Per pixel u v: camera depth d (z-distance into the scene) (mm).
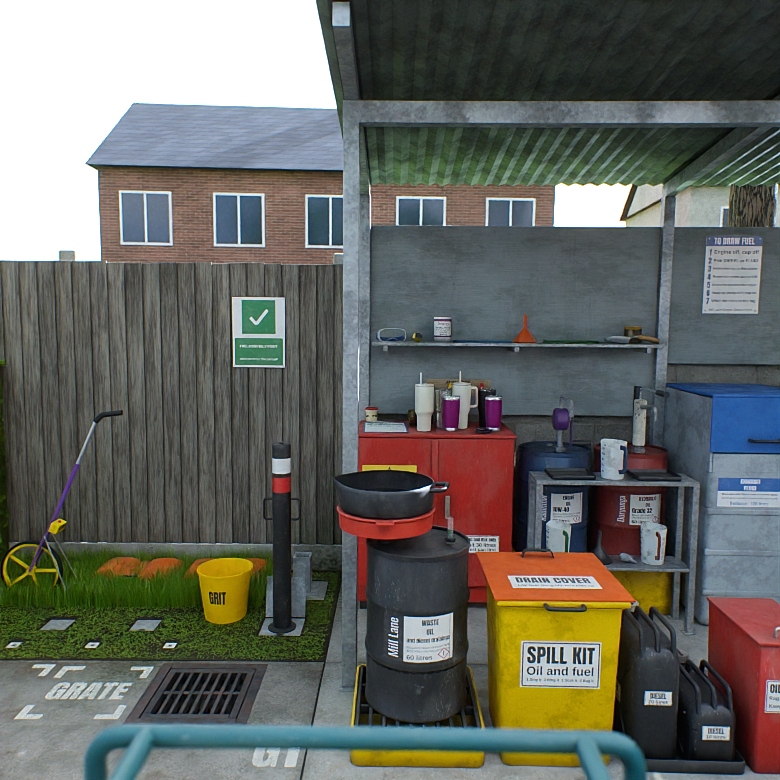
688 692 2384
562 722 2297
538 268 3816
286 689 2776
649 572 3491
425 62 2422
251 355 3957
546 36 2249
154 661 2995
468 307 3841
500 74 2534
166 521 4070
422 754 2300
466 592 2407
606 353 3859
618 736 791
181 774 2267
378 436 3412
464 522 3455
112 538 4074
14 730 2507
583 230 3793
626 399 3883
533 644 2263
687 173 3468
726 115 2545
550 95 2707
